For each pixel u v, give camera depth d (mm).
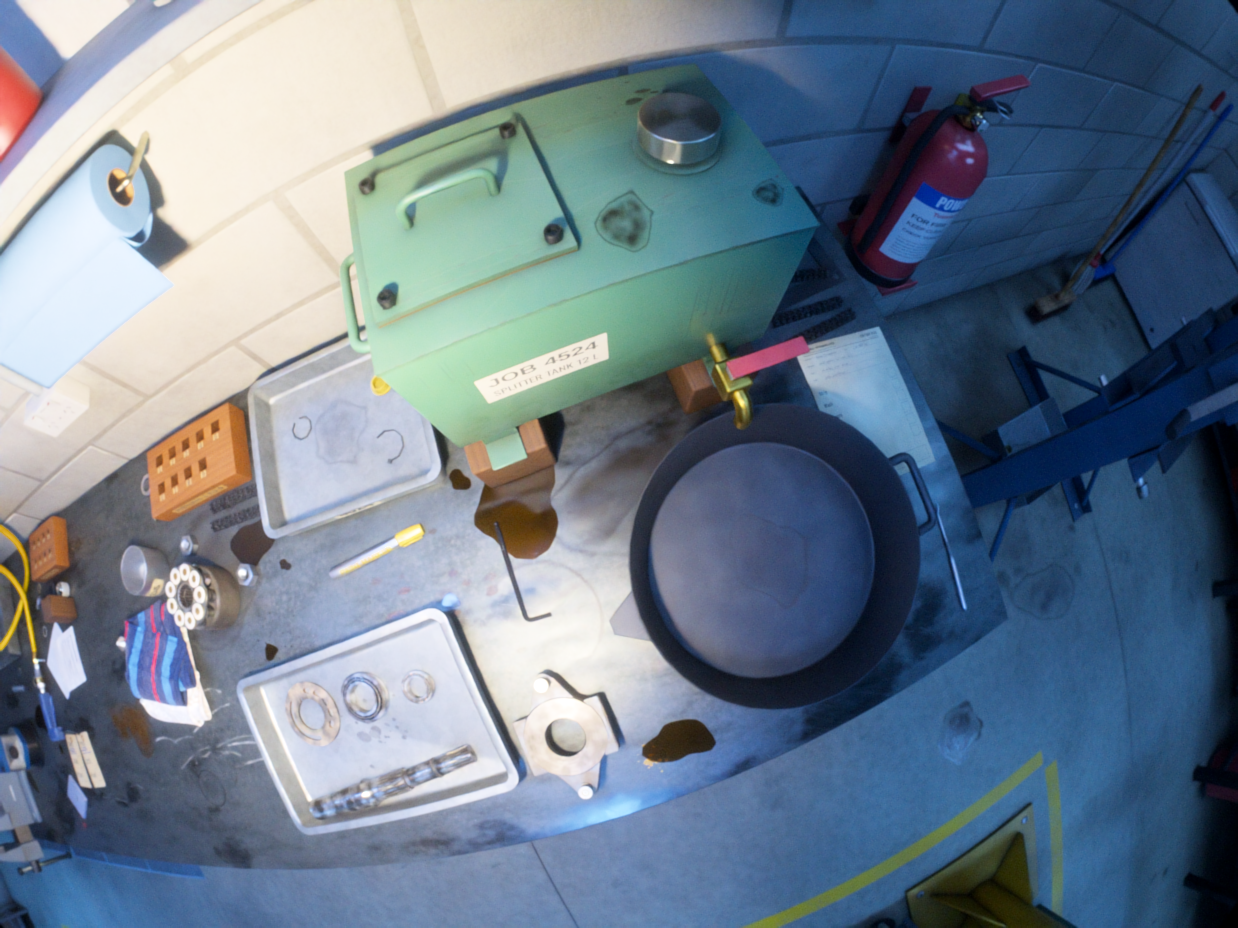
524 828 573
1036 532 1501
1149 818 1103
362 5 297
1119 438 727
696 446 629
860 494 649
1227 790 864
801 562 641
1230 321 606
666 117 354
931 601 624
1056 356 1656
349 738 600
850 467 639
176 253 438
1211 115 579
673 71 412
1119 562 1447
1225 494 1460
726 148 385
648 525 637
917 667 605
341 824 527
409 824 573
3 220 129
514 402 487
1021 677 1384
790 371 703
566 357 439
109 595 648
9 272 213
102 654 621
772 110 609
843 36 484
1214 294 1092
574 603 642
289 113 368
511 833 571
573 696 589
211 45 249
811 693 542
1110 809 1172
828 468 667
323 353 677
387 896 1274
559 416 697
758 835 1323
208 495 664
